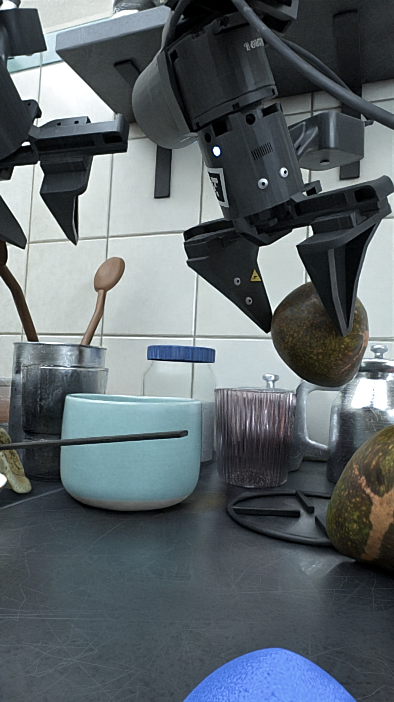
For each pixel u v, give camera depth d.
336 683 0.067
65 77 0.773
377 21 0.494
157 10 0.518
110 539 0.278
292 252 0.617
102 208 0.728
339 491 0.252
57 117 0.773
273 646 0.174
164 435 0.256
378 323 0.573
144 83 0.333
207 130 0.289
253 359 0.626
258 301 0.377
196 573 0.236
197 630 0.183
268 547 0.277
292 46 0.333
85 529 0.293
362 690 0.152
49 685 0.147
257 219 0.316
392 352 0.565
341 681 0.156
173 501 0.339
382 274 0.575
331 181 0.606
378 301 0.575
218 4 0.292
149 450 0.322
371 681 0.156
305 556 0.266
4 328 0.781
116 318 0.705
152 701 0.142
